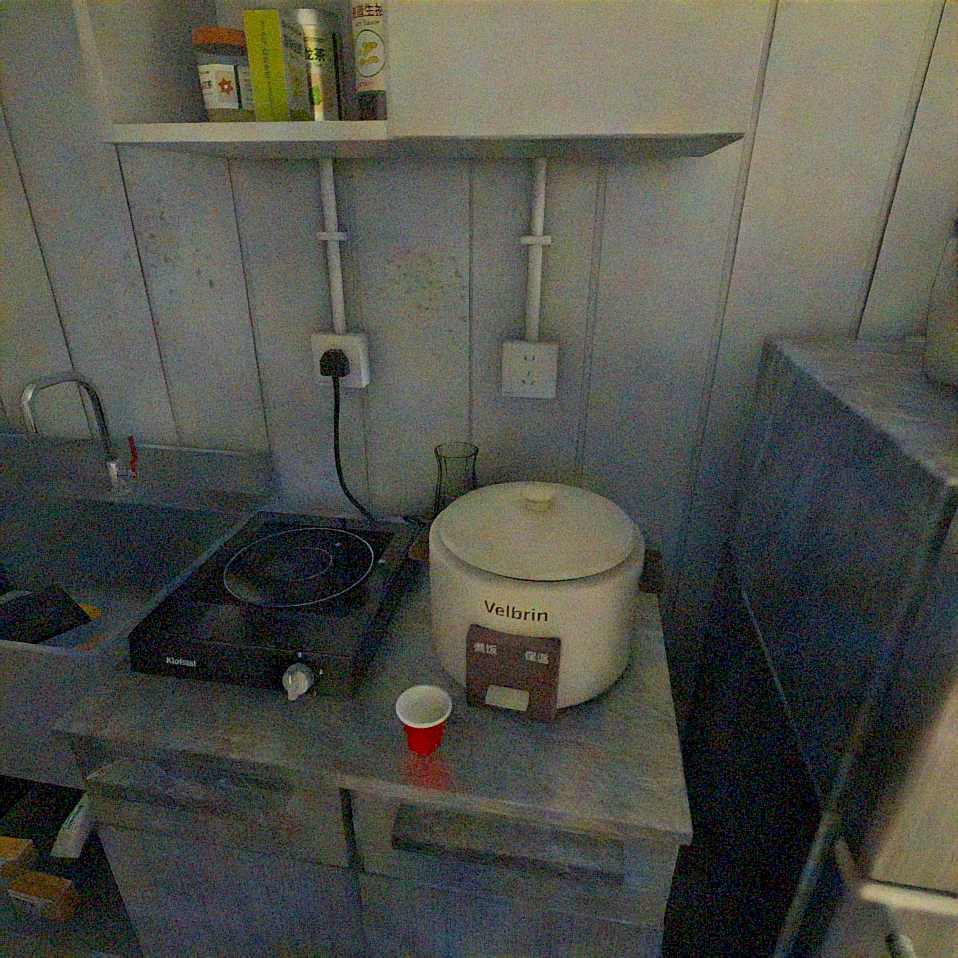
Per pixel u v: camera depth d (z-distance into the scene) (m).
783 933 0.604
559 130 0.586
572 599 0.616
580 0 0.542
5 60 0.941
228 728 0.684
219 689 0.738
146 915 0.821
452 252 0.941
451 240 0.934
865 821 0.462
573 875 0.583
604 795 0.610
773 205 0.841
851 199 0.822
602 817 0.589
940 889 0.459
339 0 0.805
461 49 0.573
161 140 0.672
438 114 0.598
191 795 0.642
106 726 0.685
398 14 0.570
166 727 0.684
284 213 0.961
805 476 0.639
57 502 1.161
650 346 0.946
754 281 0.884
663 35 0.542
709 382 0.957
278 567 0.867
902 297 0.859
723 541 1.058
